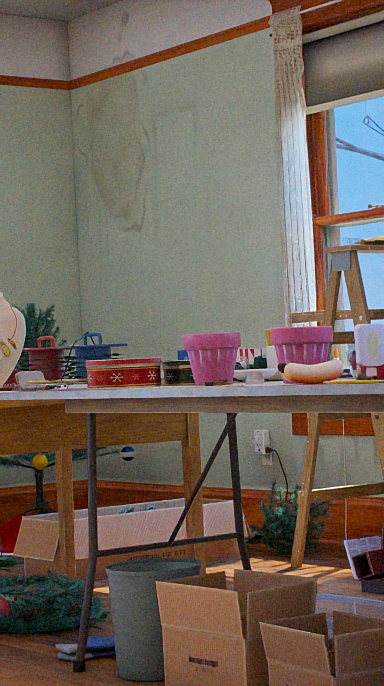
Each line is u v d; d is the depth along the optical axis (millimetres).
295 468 6712
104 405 3964
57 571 5716
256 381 3624
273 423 6823
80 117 8002
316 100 6561
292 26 6546
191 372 3956
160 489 7500
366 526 6334
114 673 3991
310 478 5786
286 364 3310
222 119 7049
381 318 6005
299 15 6568
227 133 7022
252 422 6941
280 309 6761
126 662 3891
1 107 7817
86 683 3882
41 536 5758
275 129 6750
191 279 7275
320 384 3211
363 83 6327
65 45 8063
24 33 7916
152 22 7464
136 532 5842
